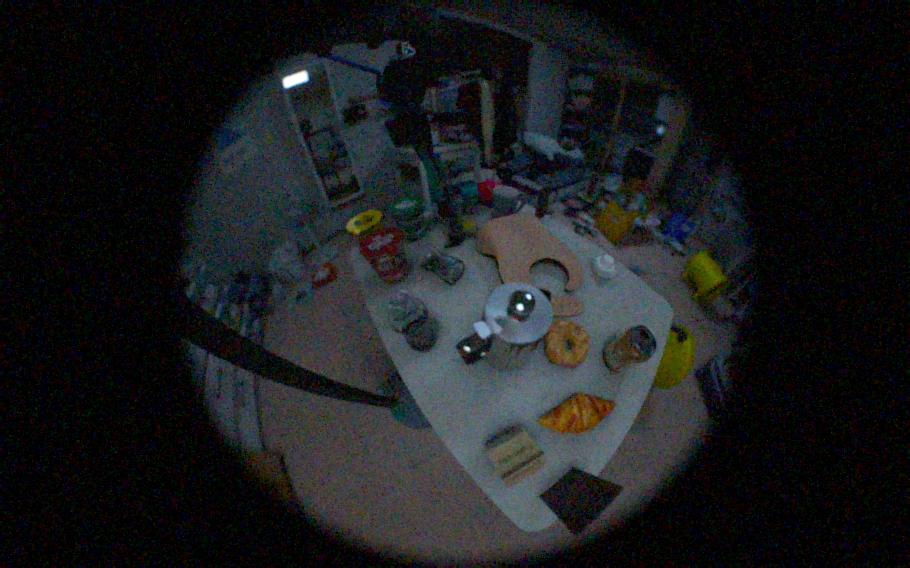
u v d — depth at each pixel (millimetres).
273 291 1279
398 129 242
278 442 556
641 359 202
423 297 396
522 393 264
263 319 1125
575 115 2489
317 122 959
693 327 901
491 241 437
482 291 401
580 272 400
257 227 1148
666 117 1436
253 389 708
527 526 120
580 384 261
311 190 1366
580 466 172
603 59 1380
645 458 471
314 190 1387
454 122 246
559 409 224
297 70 568
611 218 1517
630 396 227
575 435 207
